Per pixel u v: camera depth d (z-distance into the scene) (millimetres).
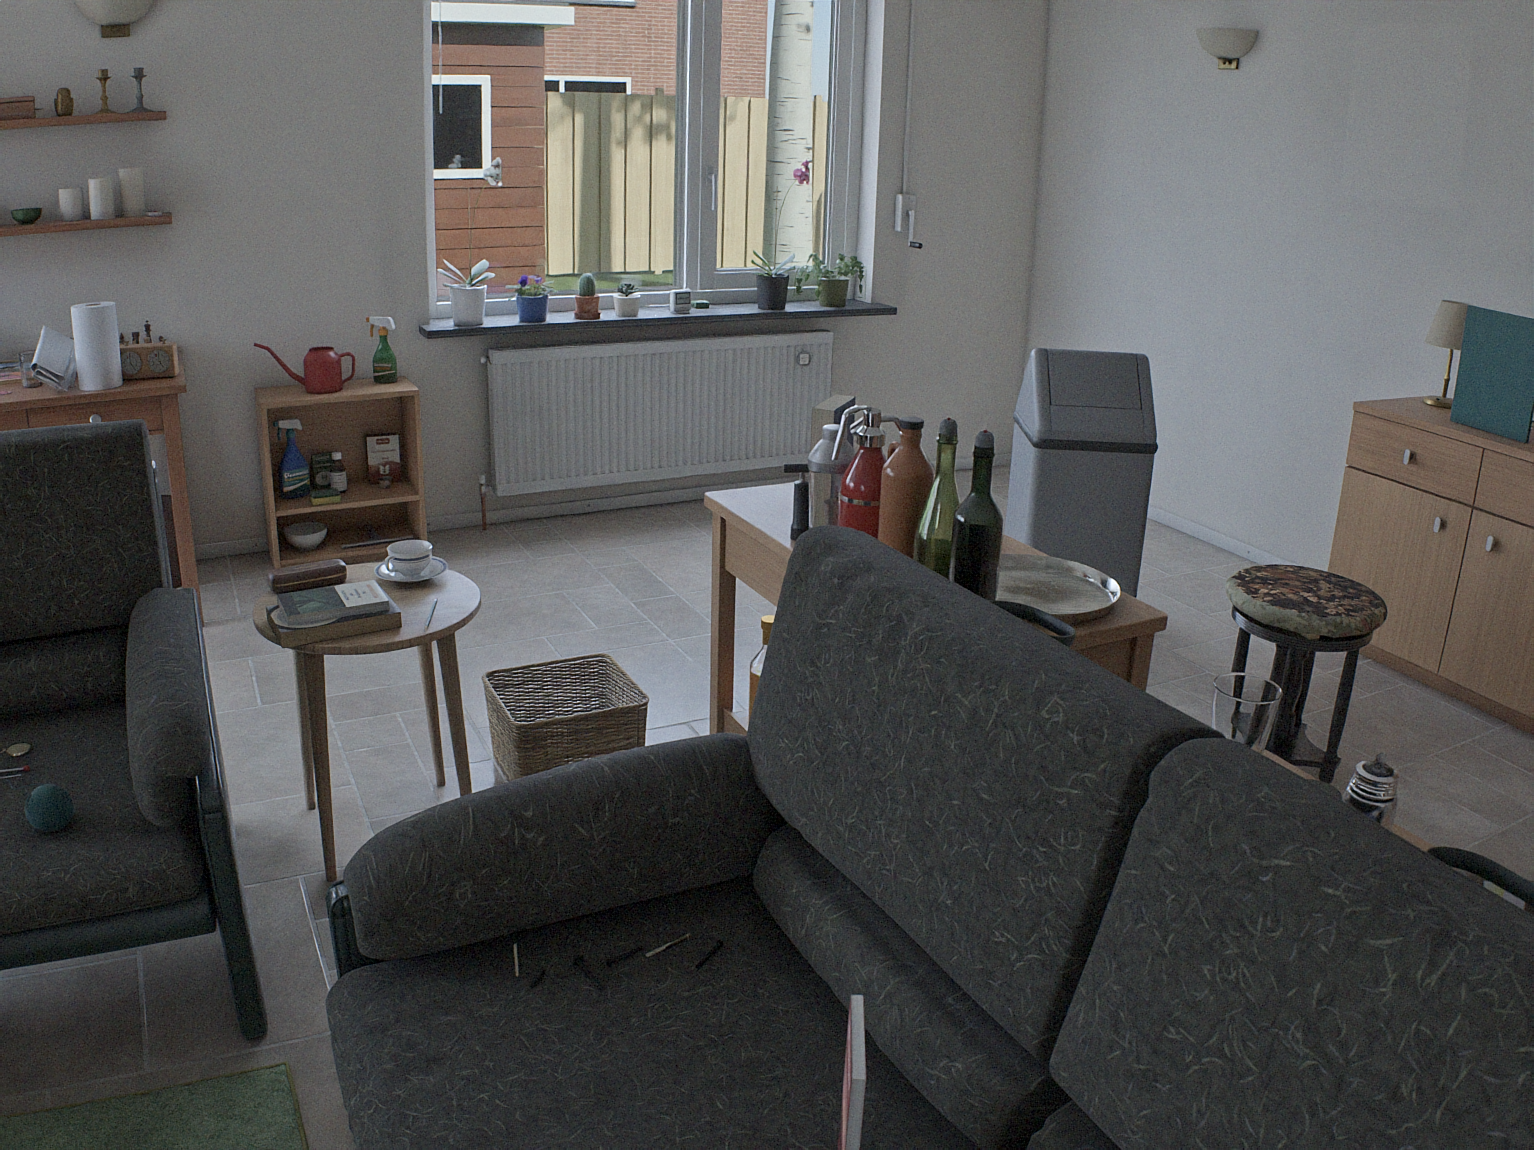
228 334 3903
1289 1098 861
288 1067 1829
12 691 2020
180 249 3749
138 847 1722
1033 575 2083
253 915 2219
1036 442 3366
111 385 3203
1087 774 1107
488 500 4504
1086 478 3392
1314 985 858
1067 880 1119
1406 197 3581
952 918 1244
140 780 1703
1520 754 2943
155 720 1739
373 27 3808
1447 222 3462
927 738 1303
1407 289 3634
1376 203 3687
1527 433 2992
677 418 4636
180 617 2021
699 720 3079
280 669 3264
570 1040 1395
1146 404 3381
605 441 4526
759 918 1645
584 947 1571
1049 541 3455
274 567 3988
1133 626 1896
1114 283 4855
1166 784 1033
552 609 3748
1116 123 4704
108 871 1671
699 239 4711
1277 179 4036
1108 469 3381
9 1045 1806
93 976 2003
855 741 1424
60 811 1717
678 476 4705
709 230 4715
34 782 1867
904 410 5222
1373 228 3714
